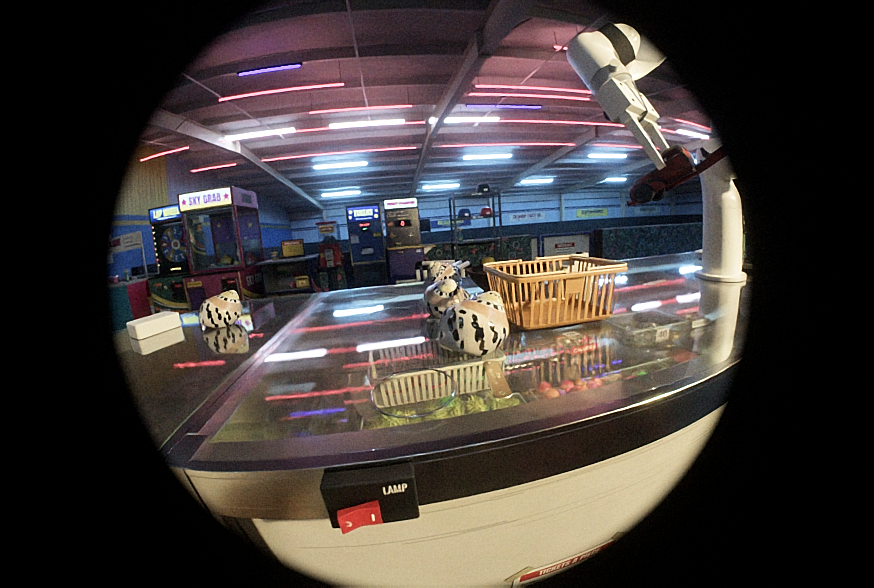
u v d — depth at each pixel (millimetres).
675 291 3666
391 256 3805
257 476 166
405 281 3883
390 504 166
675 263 865
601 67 442
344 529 153
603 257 4905
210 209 3247
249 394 279
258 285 3753
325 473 169
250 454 190
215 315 487
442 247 4478
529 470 195
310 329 520
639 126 404
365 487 161
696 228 5139
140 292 3612
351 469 174
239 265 3402
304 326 501
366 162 13011
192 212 3217
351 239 3747
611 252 4914
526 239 4650
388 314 3906
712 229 516
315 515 178
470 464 186
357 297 733
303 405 1867
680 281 4170
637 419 203
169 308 3403
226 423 230
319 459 178
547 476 200
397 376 455
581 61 470
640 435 207
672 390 206
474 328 299
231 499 167
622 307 1970
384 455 179
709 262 533
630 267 834
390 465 175
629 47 435
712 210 509
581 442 198
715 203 499
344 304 771
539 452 193
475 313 306
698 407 215
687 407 212
